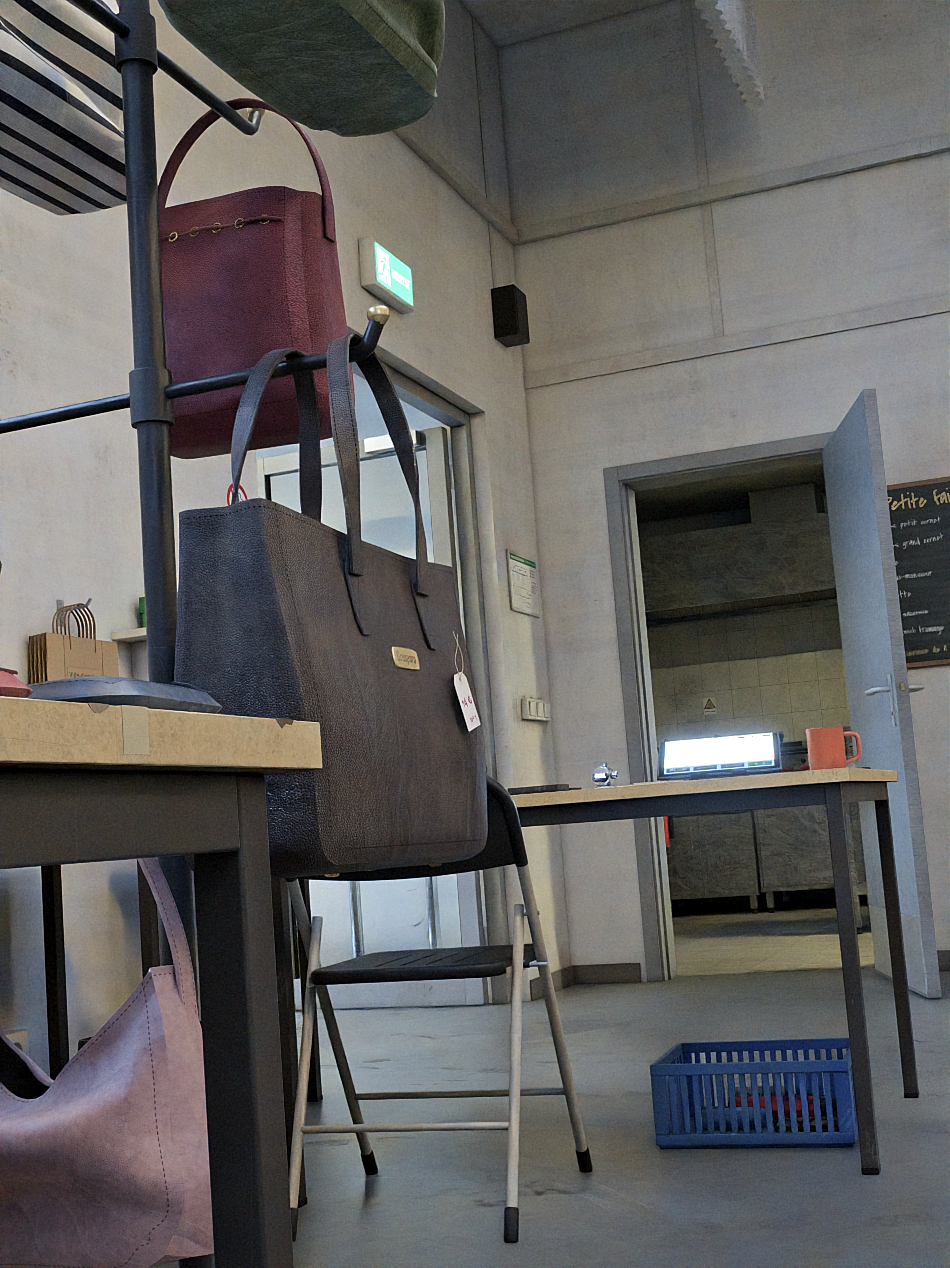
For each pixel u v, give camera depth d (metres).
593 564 6.518
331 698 0.967
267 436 1.307
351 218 5.154
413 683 1.092
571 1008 5.566
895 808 5.308
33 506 3.353
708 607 10.641
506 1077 4.134
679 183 6.524
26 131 1.250
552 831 6.366
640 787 2.948
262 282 1.269
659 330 6.500
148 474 1.175
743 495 10.359
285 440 1.322
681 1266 2.277
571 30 6.778
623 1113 3.504
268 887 0.783
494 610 6.089
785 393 6.272
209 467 4.085
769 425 6.285
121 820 0.670
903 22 6.221
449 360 5.872
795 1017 4.878
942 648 5.934
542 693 6.450
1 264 3.342
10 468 3.293
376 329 1.120
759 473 9.714
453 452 6.152
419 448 6.151
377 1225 2.653
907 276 6.126
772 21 6.432
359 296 5.142
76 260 3.613
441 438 6.111
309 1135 3.517
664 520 10.977
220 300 1.279
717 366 6.390
